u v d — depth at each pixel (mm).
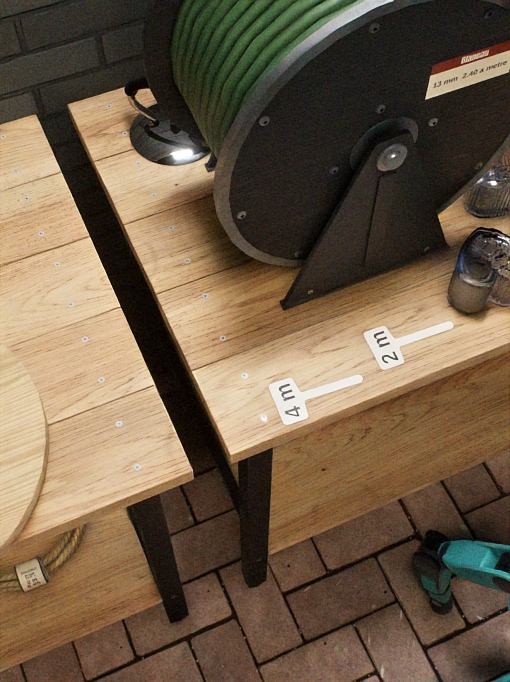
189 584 1836
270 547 1671
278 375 1172
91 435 1126
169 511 1915
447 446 1778
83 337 1198
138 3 1326
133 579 1638
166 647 1775
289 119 943
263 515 1481
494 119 1101
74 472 1101
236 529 1896
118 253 1785
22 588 1595
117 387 1161
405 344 1196
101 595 1623
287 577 1845
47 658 1760
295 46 922
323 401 1153
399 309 1226
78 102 1418
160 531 1341
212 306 1226
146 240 1282
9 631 1589
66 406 1146
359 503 1716
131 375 1170
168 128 1370
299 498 1720
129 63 1409
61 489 1089
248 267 1259
